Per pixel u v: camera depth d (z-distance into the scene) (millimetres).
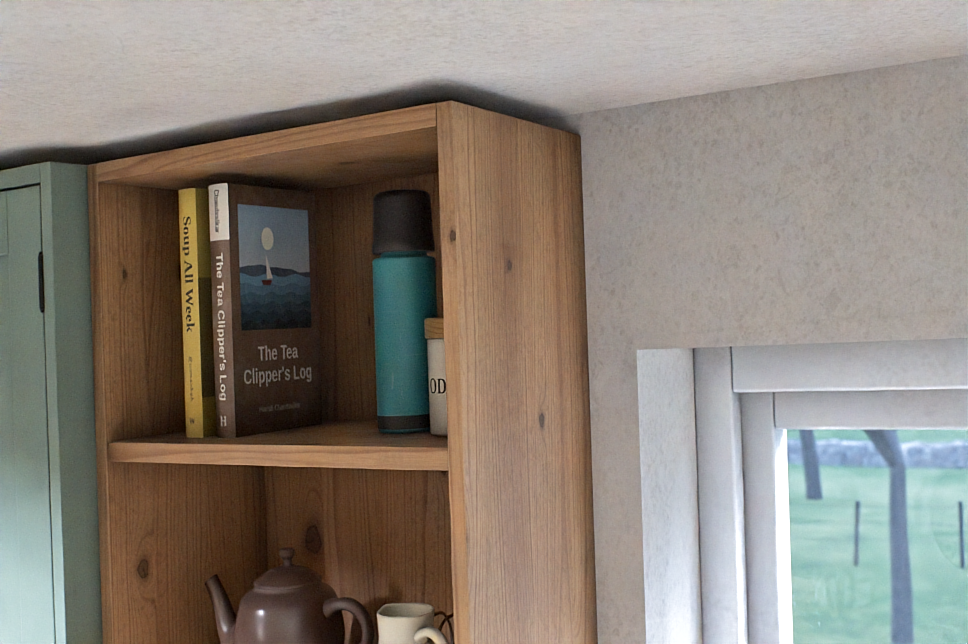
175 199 1391
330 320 1452
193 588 1396
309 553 1476
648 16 876
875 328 1109
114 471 1296
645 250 1234
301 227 1374
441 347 1145
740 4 853
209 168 1231
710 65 1060
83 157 1390
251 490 1491
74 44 867
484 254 1080
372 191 1415
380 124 1080
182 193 1299
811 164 1139
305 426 1369
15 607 1307
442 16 847
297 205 1369
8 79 966
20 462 1288
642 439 1247
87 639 1278
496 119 1108
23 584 1289
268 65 971
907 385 1256
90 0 758
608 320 1258
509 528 1105
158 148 1356
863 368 1281
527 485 1139
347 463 1112
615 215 1252
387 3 805
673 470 1323
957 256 1068
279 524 1502
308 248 1384
